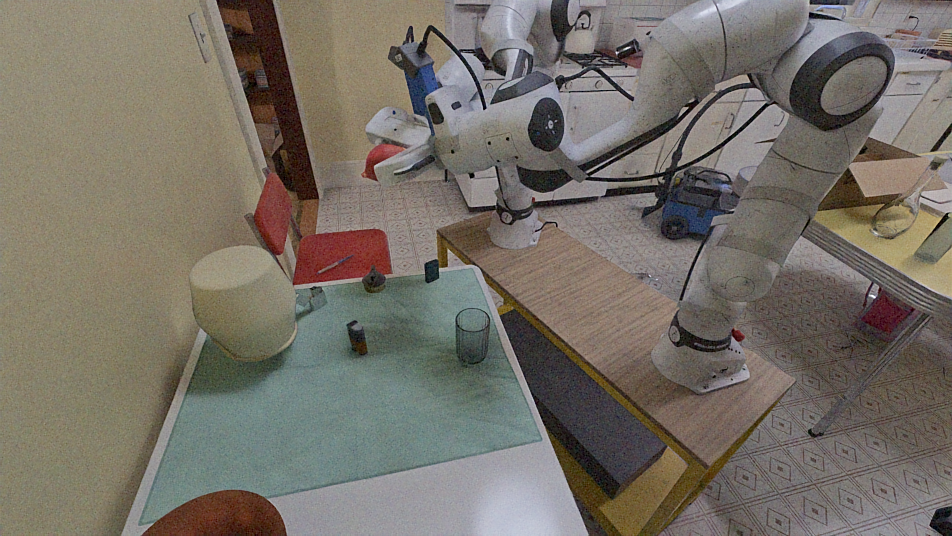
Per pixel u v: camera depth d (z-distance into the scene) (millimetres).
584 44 2599
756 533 1337
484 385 778
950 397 1787
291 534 573
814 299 2277
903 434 1638
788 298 2276
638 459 1256
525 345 1603
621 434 1319
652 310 1157
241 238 1269
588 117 2561
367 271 1334
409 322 902
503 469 654
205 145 1090
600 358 1013
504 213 1306
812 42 526
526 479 643
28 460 474
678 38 537
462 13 2552
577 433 1317
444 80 834
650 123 608
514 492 627
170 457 651
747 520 1368
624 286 1236
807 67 518
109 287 648
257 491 615
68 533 515
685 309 882
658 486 1295
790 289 2340
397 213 2858
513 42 916
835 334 2067
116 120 722
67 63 621
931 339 2062
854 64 488
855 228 1370
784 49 540
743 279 699
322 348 836
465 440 690
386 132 819
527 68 947
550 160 644
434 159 641
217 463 646
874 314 1998
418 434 695
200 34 1146
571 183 2836
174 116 938
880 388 1813
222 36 1280
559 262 1321
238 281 657
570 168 651
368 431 696
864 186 1316
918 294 1149
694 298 864
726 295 735
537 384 1461
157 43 904
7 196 492
